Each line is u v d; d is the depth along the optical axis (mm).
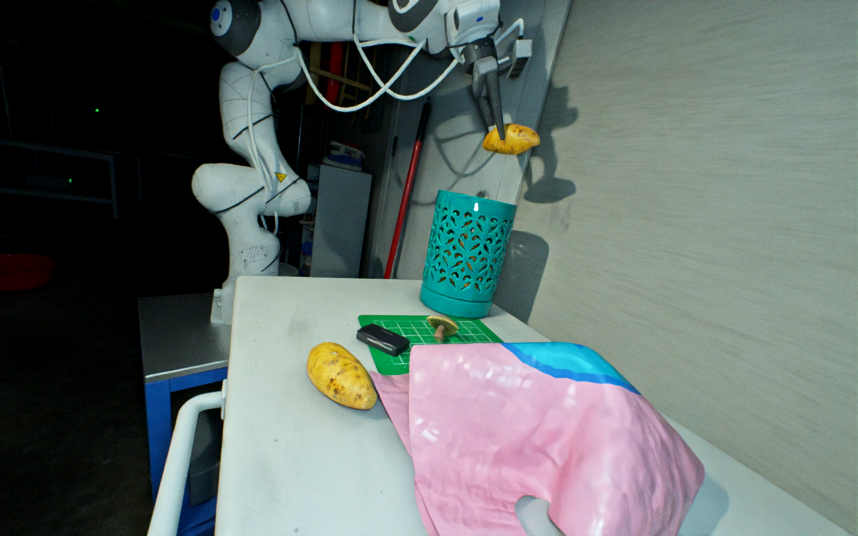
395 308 605
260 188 716
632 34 595
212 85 8173
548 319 740
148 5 3578
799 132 412
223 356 674
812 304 398
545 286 750
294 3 625
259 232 749
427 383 295
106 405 1279
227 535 203
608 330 619
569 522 215
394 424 303
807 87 407
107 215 3707
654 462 233
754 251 445
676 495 239
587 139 668
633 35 593
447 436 286
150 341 673
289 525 215
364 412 330
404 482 263
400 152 1477
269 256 785
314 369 326
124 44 7157
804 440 401
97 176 5865
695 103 508
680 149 524
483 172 957
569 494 229
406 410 321
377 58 1741
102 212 3780
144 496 995
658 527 230
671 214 533
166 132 7877
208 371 649
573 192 693
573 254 689
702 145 499
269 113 757
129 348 1625
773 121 432
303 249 1863
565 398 273
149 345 660
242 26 632
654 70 561
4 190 3109
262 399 319
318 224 1682
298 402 325
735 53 468
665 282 538
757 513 307
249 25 638
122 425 1210
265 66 701
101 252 2683
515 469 284
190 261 2887
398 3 544
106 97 7298
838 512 377
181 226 3887
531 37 808
